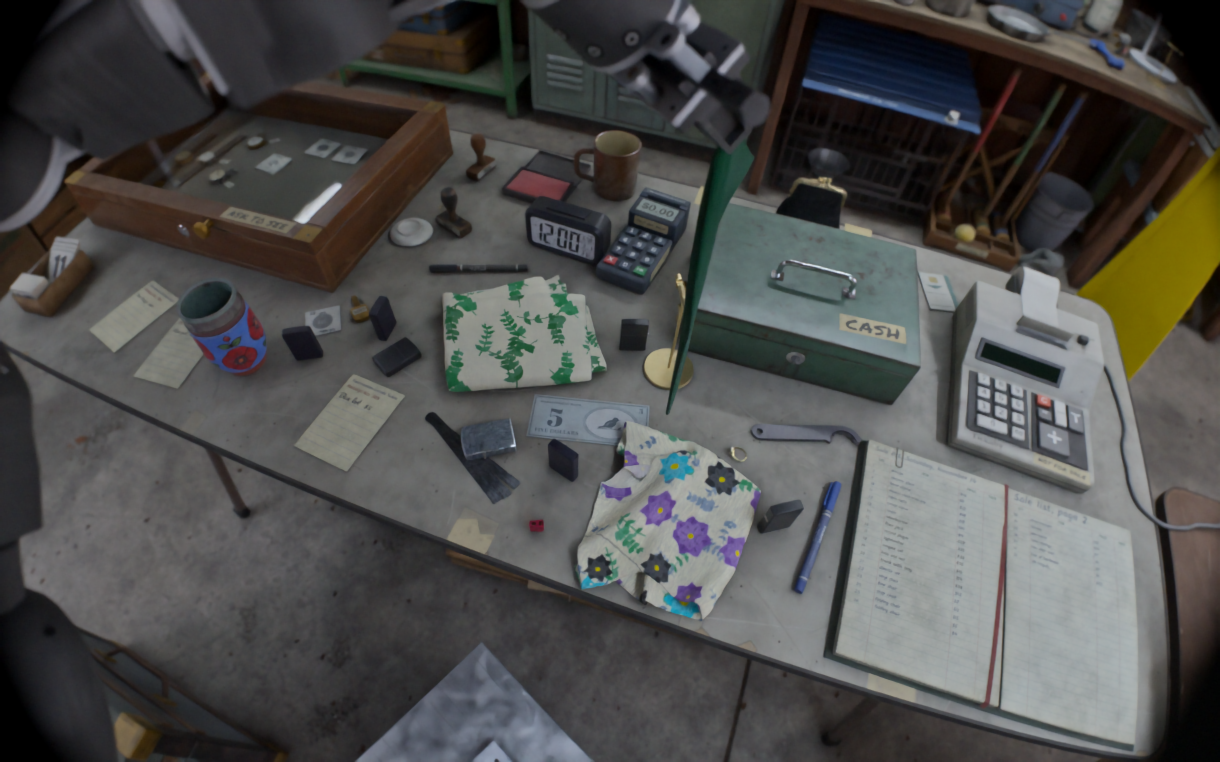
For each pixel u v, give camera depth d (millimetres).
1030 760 1142
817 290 786
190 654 1207
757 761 1151
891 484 701
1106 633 597
